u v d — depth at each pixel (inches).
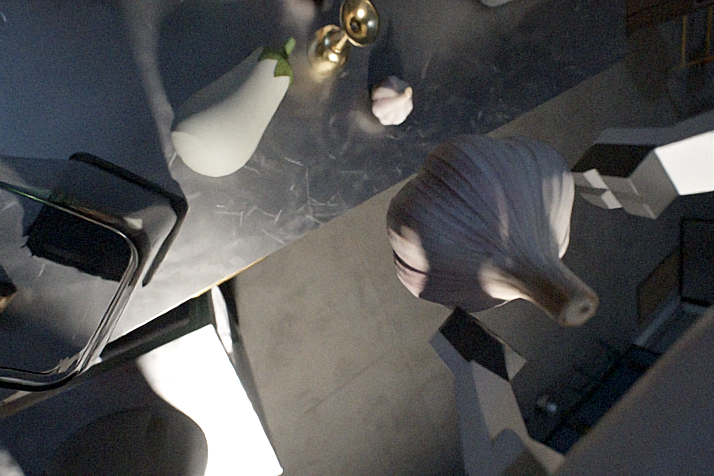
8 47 10.50
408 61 17.08
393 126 17.44
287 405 56.92
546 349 91.65
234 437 23.23
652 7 66.51
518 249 2.93
